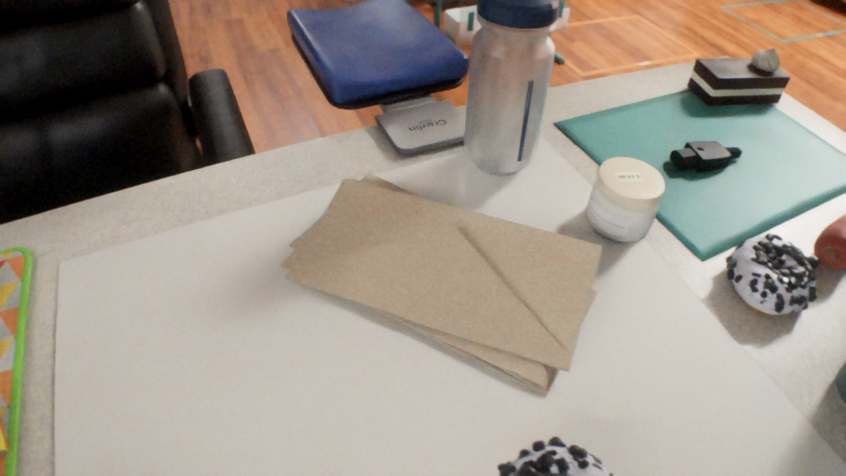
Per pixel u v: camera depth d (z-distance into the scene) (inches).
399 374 15.20
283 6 105.63
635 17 105.35
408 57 25.03
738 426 13.97
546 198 20.45
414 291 16.58
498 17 16.53
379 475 13.17
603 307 16.89
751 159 22.71
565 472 12.01
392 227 18.06
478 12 17.23
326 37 26.10
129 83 30.27
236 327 16.20
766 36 103.15
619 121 24.39
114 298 16.85
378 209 18.52
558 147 22.89
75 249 18.46
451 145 22.82
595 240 18.94
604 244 18.81
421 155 22.31
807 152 23.31
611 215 18.19
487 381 15.07
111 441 13.48
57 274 17.62
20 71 27.11
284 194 20.56
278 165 21.80
